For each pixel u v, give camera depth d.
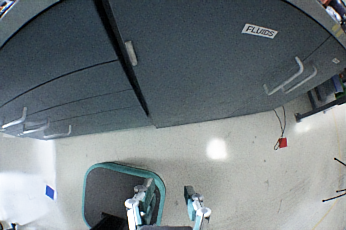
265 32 0.154
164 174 0.839
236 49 0.202
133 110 0.445
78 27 0.116
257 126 0.928
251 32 0.158
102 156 0.857
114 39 0.185
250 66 0.259
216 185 0.821
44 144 0.857
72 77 0.207
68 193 0.770
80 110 0.359
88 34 0.133
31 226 0.606
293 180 0.806
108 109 0.397
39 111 0.292
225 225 0.739
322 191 0.736
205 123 0.928
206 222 0.107
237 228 0.726
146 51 0.190
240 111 0.695
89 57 0.174
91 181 0.573
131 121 0.633
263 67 0.263
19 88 0.165
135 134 0.901
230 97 0.450
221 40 0.180
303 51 0.183
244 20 0.137
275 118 0.948
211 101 0.466
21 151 0.821
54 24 0.095
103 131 0.746
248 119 0.941
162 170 0.845
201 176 0.837
